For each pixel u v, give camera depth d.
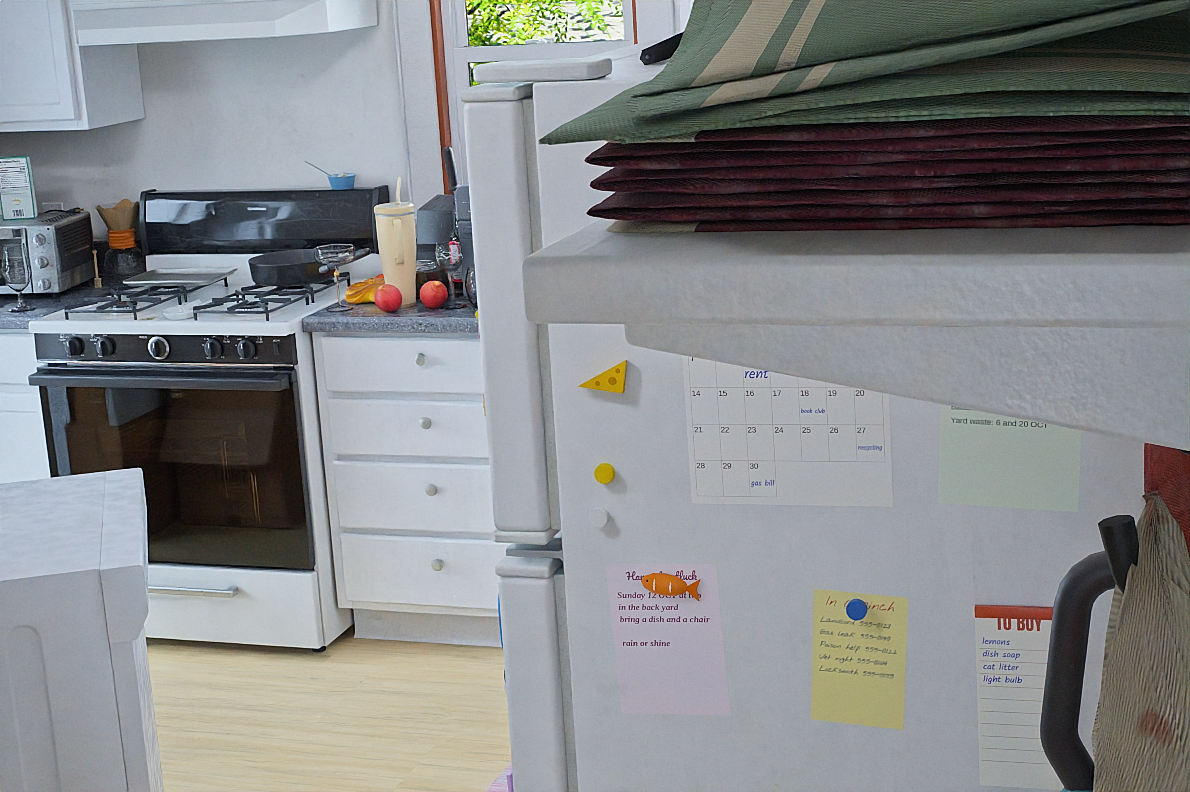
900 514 1.949
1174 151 0.468
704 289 0.467
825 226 0.493
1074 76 0.463
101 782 3.099
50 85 5.209
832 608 1.996
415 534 4.888
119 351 4.908
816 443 1.956
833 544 1.979
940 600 1.959
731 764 2.076
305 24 4.868
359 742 4.433
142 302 5.202
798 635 2.015
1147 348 0.459
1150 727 0.512
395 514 4.868
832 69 0.492
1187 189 0.466
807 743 2.043
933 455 1.924
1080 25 0.469
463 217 4.794
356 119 5.296
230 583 4.970
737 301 0.465
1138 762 0.513
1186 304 0.433
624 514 2.040
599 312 0.477
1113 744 0.513
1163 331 0.457
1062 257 0.439
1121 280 0.436
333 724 4.546
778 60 0.512
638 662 2.078
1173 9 0.462
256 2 4.944
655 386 1.994
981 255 0.446
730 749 2.072
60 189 5.646
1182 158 0.468
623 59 2.235
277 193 5.332
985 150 0.483
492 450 2.069
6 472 5.218
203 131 5.452
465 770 4.249
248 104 5.387
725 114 0.480
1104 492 1.882
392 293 4.747
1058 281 0.440
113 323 4.878
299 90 5.328
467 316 4.679
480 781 4.189
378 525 4.891
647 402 2.001
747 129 0.504
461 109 5.244
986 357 0.472
